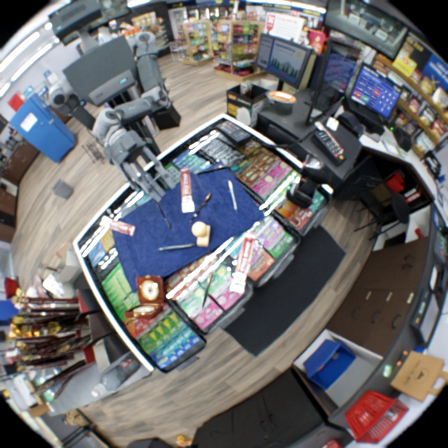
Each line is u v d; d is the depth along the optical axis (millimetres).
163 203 575
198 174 618
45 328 234
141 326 485
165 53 3778
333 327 1021
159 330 482
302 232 579
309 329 1206
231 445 417
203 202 567
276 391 834
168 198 587
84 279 565
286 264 522
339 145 573
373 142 721
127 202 668
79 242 598
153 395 1023
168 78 2861
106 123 303
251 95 716
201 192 584
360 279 1176
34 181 2300
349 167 546
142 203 651
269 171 655
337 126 617
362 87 566
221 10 3089
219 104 2245
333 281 1330
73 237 1680
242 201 571
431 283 400
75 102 384
